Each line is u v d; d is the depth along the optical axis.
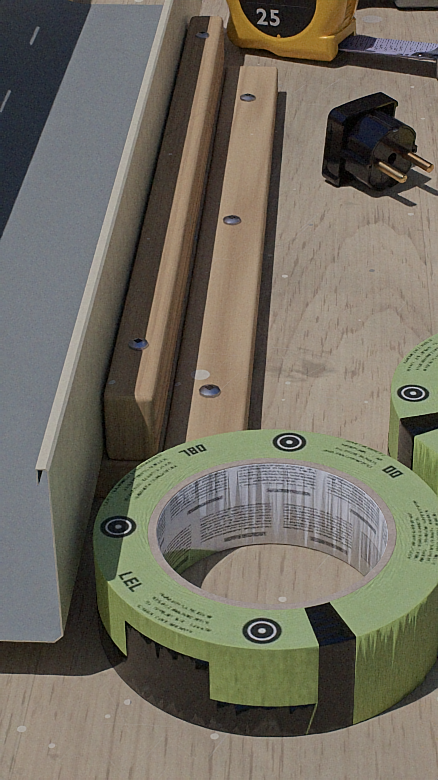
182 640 0.493
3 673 0.531
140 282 0.656
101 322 0.589
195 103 0.812
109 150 0.836
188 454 0.572
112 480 0.606
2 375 0.653
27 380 0.650
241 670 0.491
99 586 0.525
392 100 0.829
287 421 0.654
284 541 0.585
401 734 0.505
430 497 0.548
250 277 0.720
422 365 0.619
